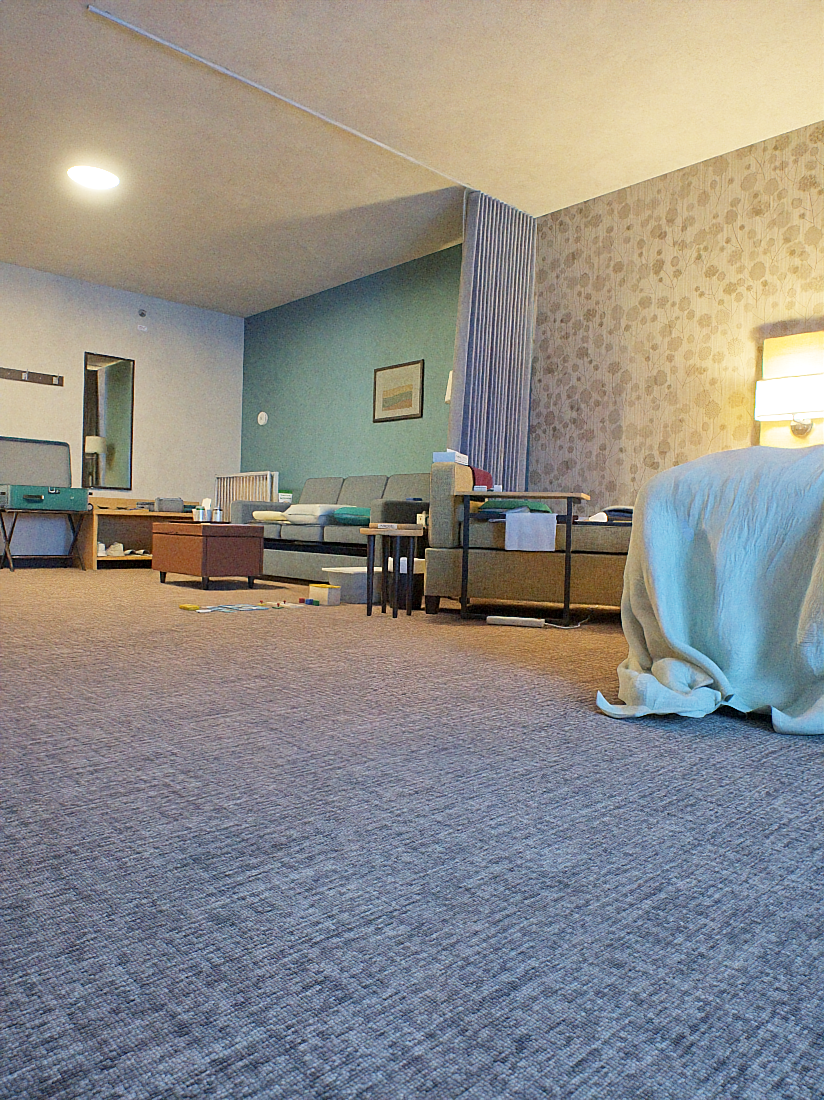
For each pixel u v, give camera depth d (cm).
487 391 487.8
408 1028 69.3
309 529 552.9
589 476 488.9
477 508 436.2
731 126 397.0
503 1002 73.6
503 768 146.0
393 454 628.0
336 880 97.9
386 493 577.3
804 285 393.6
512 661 264.5
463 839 112.1
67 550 689.5
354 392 666.5
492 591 387.6
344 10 316.1
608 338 479.4
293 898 92.9
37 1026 67.8
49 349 673.1
